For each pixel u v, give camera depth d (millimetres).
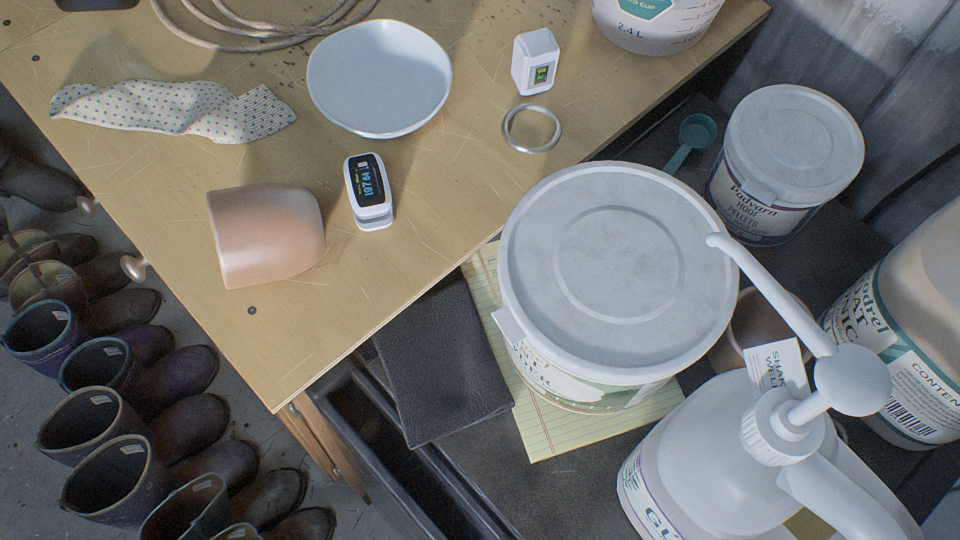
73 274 1411
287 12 785
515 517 664
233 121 698
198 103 721
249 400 1517
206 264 662
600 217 620
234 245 586
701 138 832
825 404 435
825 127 709
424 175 706
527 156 718
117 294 1555
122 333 1501
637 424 694
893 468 691
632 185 635
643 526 629
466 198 696
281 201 602
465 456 686
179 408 1435
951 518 1133
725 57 905
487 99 745
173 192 691
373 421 729
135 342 1491
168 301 1603
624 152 832
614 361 569
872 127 808
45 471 1449
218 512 1194
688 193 630
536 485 676
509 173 709
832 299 761
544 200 627
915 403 628
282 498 1387
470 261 760
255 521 1352
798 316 419
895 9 707
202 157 708
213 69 752
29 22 771
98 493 1233
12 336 1320
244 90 742
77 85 736
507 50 771
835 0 748
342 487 1450
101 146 710
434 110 694
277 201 600
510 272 597
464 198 696
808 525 620
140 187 693
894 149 804
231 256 587
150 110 725
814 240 789
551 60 706
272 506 1374
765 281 428
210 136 685
